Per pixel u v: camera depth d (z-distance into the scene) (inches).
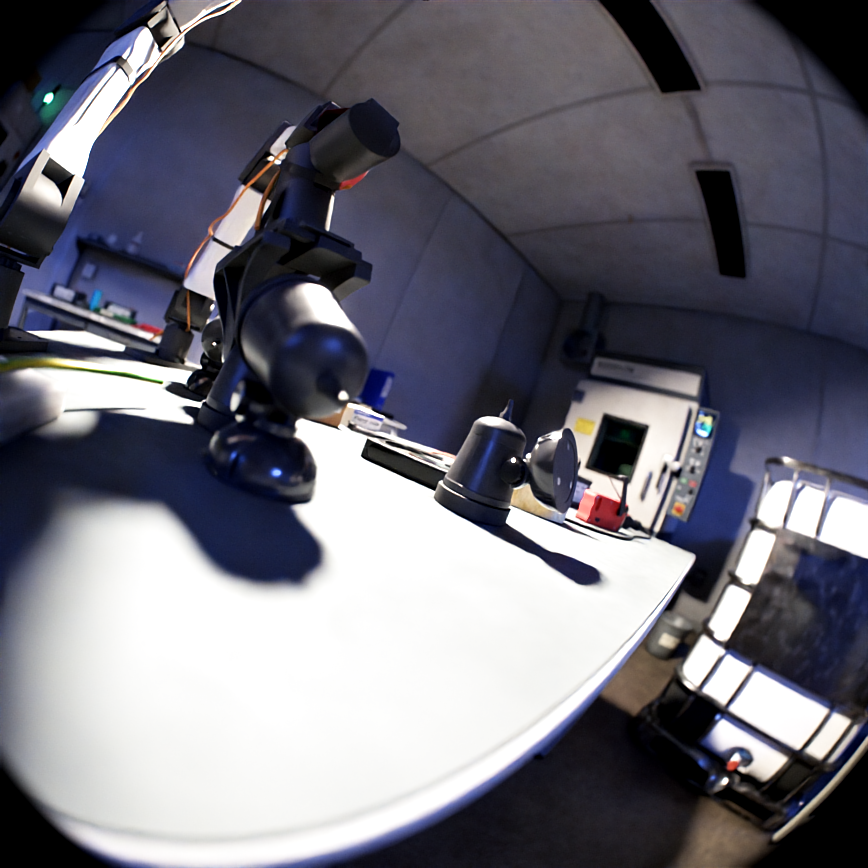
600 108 46.64
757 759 11.69
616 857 8.82
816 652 13.60
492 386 141.74
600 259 110.41
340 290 10.57
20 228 2.89
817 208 27.07
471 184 97.99
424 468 15.21
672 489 67.46
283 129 13.61
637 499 70.57
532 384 158.51
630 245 93.24
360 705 2.42
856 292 32.78
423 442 126.84
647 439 72.31
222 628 2.61
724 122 29.17
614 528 24.12
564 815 16.96
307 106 65.56
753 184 38.74
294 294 6.93
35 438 3.07
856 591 11.75
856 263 26.25
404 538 7.55
